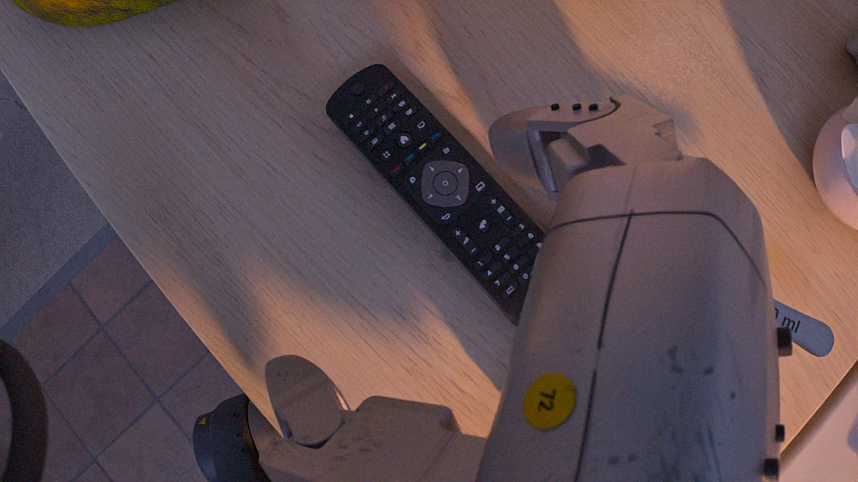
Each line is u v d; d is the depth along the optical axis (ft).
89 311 4.214
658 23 1.339
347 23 1.348
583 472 0.235
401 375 1.221
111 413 4.087
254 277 1.258
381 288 1.250
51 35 1.362
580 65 1.323
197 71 1.336
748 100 1.306
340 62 1.332
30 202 4.349
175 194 1.290
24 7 1.327
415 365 1.224
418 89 1.319
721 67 1.319
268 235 1.272
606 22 1.340
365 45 1.338
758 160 1.282
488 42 1.335
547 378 0.269
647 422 0.235
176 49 1.346
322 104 1.317
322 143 1.302
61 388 4.118
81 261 4.262
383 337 1.234
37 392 0.225
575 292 0.291
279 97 1.321
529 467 0.249
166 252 1.269
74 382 4.125
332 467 0.368
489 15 1.346
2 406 4.099
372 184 1.286
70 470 4.023
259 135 1.308
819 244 1.249
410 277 1.253
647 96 1.309
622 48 1.329
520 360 0.289
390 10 1.352
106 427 4.071
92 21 1.335
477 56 1.330
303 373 0.494
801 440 1.349
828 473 1.320
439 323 1.237
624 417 0.240
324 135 1.305
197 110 1.320
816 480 1.319
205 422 1.889
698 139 1.292
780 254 1.247
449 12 1.348
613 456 0.233
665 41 1.331
